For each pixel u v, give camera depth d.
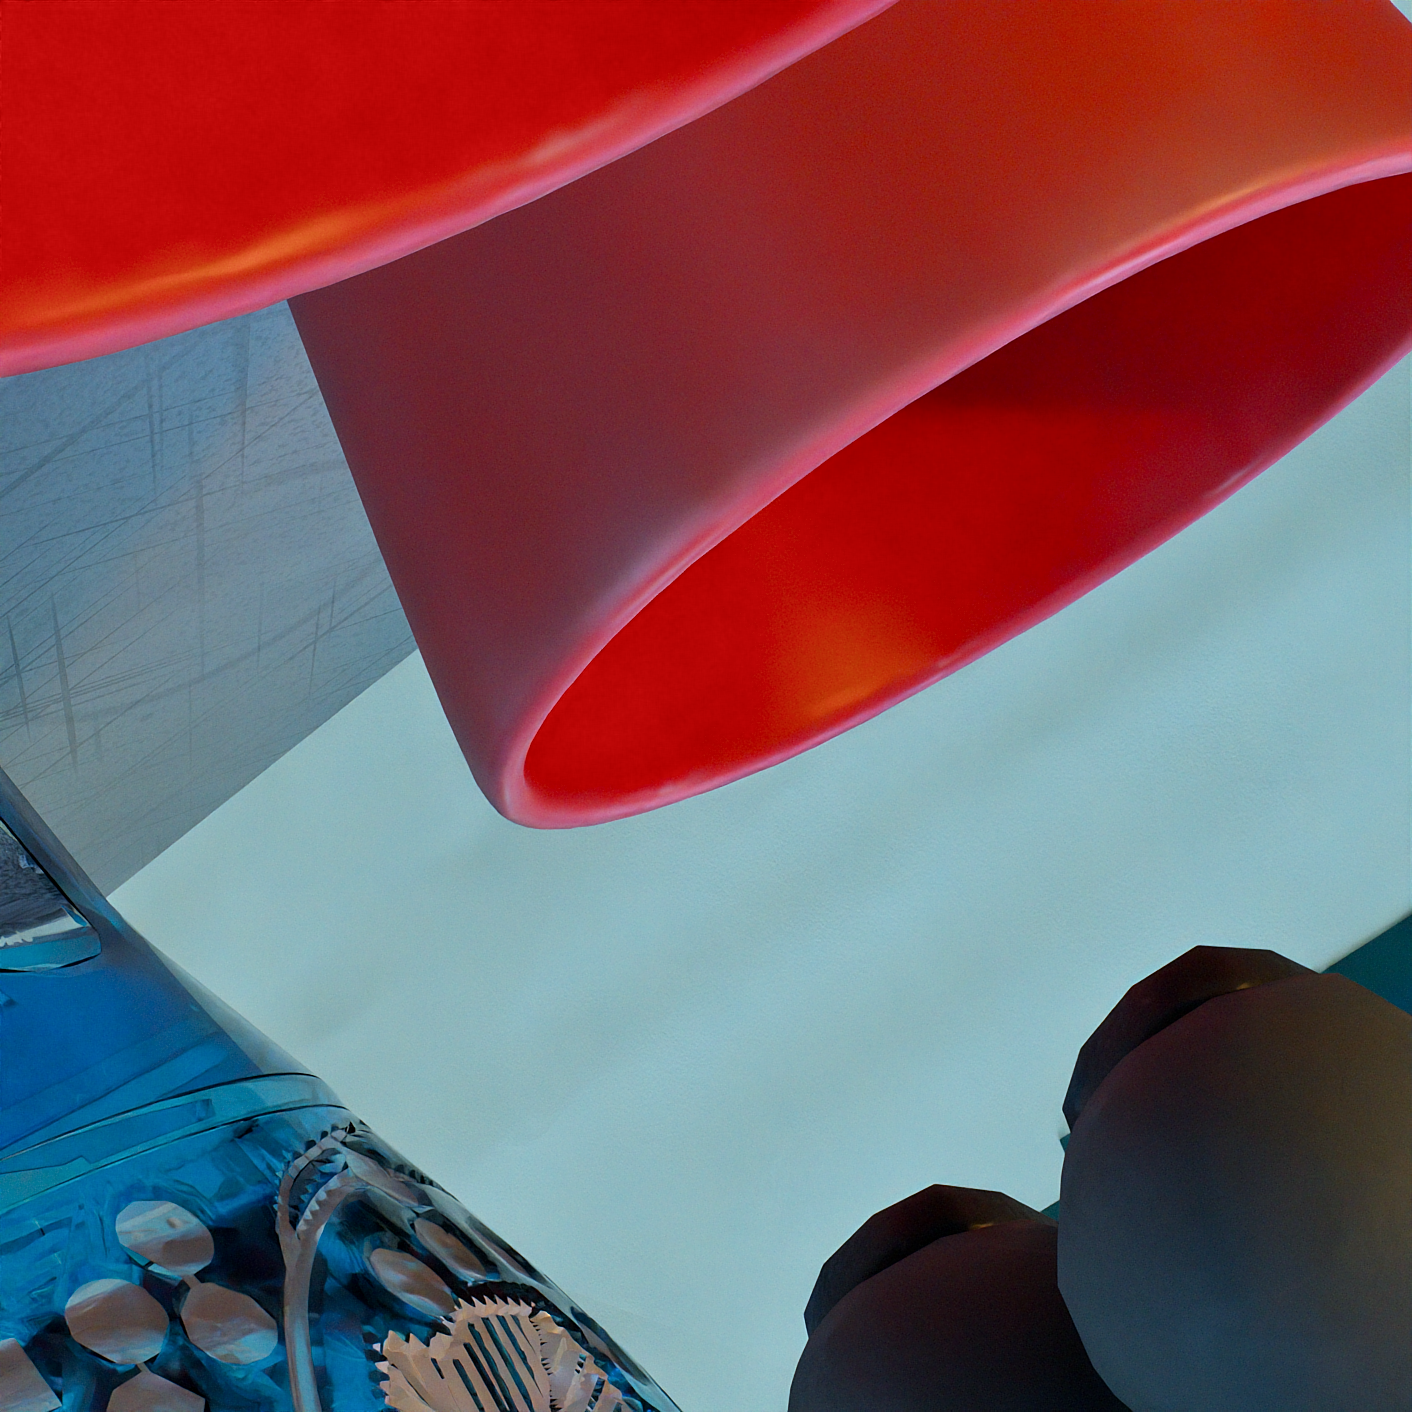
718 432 0.206
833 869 0.634
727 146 0.209
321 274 0.131
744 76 0.137
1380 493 0.565
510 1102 0.686
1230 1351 0.071
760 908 0.645
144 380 0.372
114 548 0.418
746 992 0.645
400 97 0.133
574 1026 0.675
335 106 0.132
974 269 0.202
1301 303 0.282
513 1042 0.687
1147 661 0.592
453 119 0.133
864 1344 0.086
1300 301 0.282
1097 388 0.299
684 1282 0.647
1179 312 0.292
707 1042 0.650
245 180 0.129
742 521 0.208
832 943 0.632
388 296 0.230
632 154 0.212
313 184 0.130
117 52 0.128
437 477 0.228
